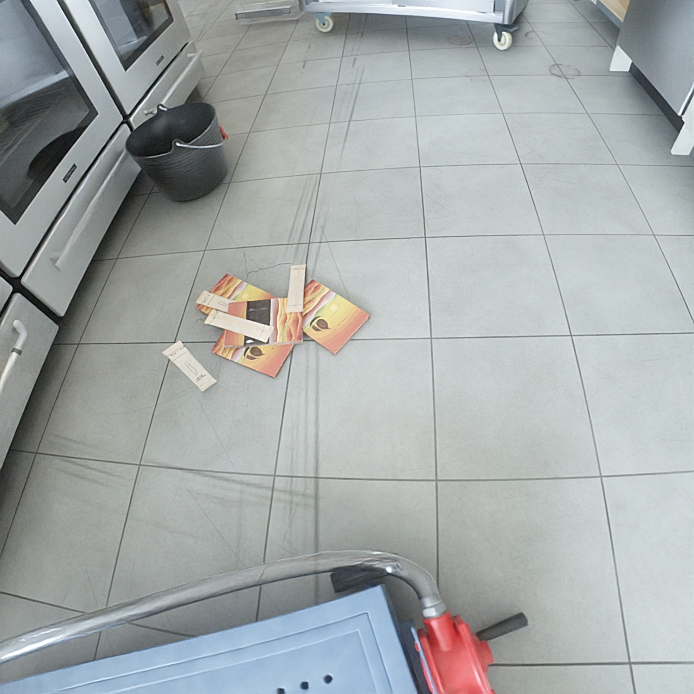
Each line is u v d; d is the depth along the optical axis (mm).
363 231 1187
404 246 1135
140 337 1093
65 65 1049
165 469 880
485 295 1013
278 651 520
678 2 1057
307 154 1438
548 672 588
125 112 1339
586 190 1169
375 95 1617
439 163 1314
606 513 710
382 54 1843
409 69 1718
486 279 1038
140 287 1197
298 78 1806
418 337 975
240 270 1171
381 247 1144
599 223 1092
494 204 1180
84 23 1092
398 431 861
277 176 1390
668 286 952
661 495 707
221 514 813
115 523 825
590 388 847
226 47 2209
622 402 818
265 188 1363
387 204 1236
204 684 507
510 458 797
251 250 1209
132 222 1381
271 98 1728
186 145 1180
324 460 849
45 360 1101
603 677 570
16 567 789
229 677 510
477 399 874
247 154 1497
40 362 1008
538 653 607
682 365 838
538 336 932
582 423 810
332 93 1674
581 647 600
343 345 984
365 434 867
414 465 818
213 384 982
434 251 1111
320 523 781
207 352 1035
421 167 1314
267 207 1306
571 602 640
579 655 594
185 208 1372
